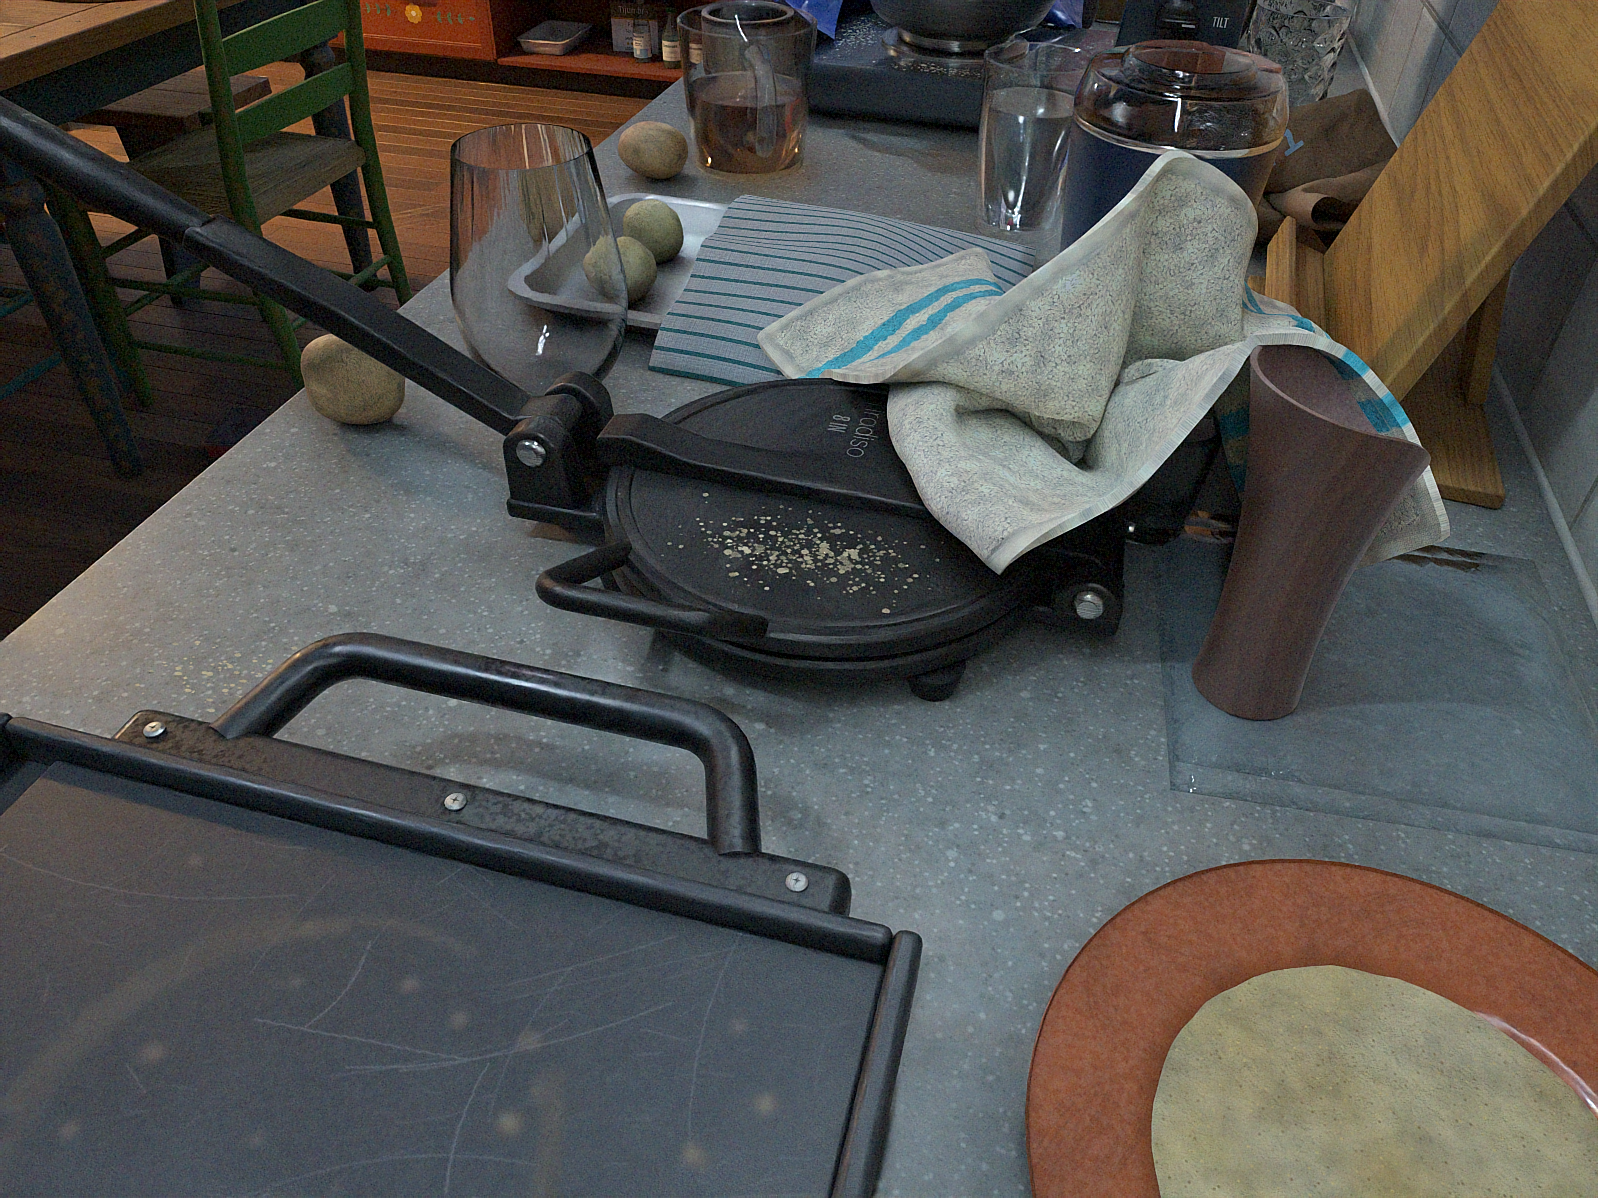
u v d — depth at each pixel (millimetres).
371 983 290
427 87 3975
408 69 4086
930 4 928
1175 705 449
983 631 444
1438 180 582
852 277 648
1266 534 395
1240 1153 301
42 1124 260
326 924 303
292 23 1915
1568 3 519
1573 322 576
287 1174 253
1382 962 344
